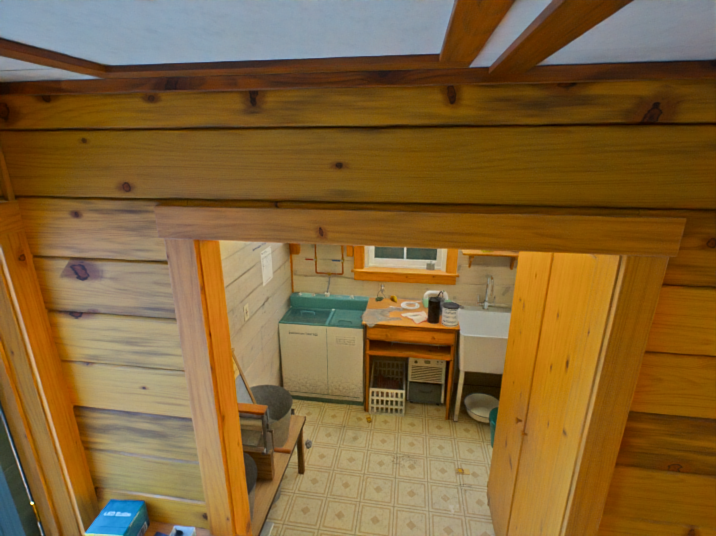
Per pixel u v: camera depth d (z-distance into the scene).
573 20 0.449
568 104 0.807
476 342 2.991
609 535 1.122
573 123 0.820
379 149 0.893
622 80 0.765
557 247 0.879
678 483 1.036
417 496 2.579
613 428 0.997
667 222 0.828
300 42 0.596
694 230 0.843
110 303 1.143
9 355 1.160
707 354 0.921
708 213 0.829
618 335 0.921
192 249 1.026
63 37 0.567
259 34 0.553
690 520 1.065
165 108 0.941
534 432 1.626
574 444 1.070
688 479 1.028
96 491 1.411
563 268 1.398
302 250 3.622
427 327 3.031
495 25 0.467
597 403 0.983
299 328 3.332
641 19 0.491
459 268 3.444
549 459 1.449
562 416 1.349
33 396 1.197
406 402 3.526
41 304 1.172
